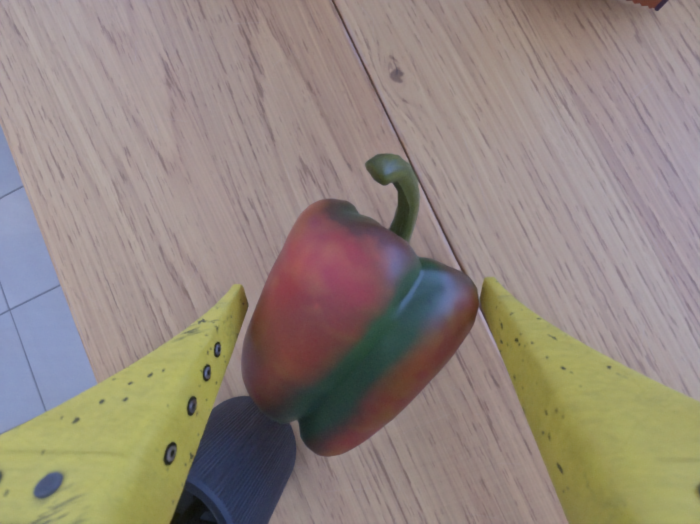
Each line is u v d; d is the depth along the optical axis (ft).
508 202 0.536
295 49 0.585
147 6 0.620
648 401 0.225
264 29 0.593
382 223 0.557
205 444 0.400
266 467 0.435
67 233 0.620
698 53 0.513
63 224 0.622
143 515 0.219
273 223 0.577
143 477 0.221
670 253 0.507
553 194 0.529
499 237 0.535
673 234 0.507
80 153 0.624
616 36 0.527
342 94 0.573
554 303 0.522
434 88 0.556
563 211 0.526
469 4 0.554
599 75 0.528
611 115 0.524
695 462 0.188
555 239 0.526
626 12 0.527
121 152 0.614
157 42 0.615
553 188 0.529
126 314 0.601
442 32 0.558
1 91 0.648
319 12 0.583
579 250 0.521
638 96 0.520
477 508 0.524
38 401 3.325
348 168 0.567
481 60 0.549
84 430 0.234
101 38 0.628
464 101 0.549
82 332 0.610
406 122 0.559
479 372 0.531
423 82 0.558
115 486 0.204
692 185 0.507
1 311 3.408
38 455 0.219
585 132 0.527
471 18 0.553
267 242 0.577
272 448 0.473
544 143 0.533
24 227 3.415
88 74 0.628
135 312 0.600
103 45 0.627
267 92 0.588
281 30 0.589
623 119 0.521
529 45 0.541
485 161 0.542
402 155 0.557
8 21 0.652
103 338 0.605
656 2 0.509
